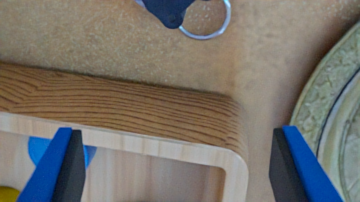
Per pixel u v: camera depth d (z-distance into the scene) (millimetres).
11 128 214
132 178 277
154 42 251
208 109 233
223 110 234
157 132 207
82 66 263
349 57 225
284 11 232
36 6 254
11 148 283
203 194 272
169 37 248
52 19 255
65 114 215
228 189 207
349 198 266
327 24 231
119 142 207
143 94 243
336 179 262
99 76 264
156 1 227
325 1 227
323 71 229
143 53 254
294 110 240
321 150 247
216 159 202
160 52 252
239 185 205
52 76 254
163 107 231
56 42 260
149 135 204
